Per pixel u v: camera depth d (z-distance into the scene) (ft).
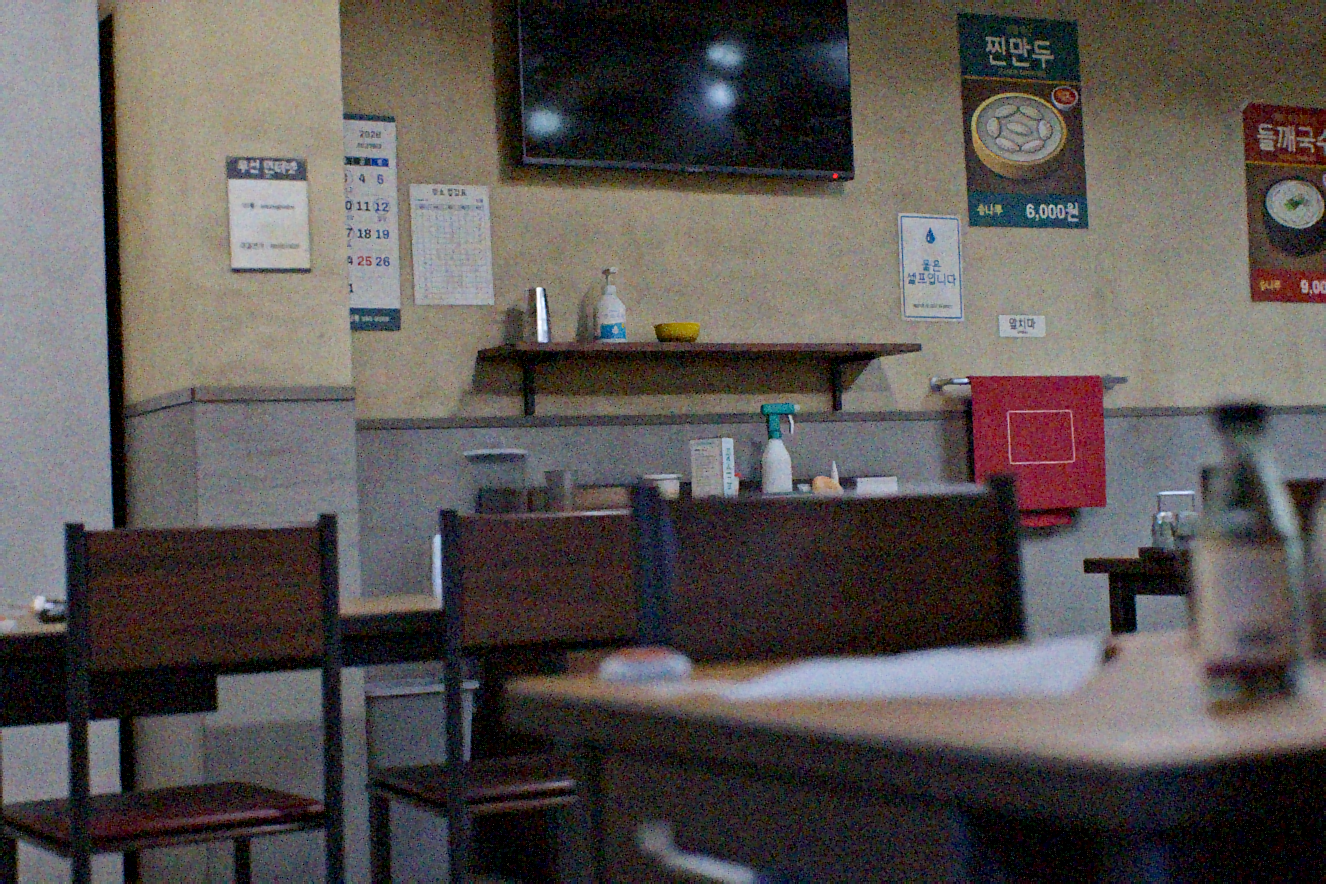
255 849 12.761
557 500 16.589
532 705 4.936
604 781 4.648
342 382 13.173
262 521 12.886
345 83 17.108
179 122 12.914
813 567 5.661
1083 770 3.154
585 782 4.961
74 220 13.978
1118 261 20.612
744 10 18.476
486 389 17.528
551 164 17.560
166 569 9.373
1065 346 20.267
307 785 12.928
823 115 18.790
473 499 17.415
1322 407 21.689
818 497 5.682
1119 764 3.089
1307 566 4.857
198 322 12.780
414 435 17.210
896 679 4.673
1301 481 6.420
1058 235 20.297
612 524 10.316
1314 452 21.625
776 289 18.842
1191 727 3.459
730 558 5.533
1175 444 20.804
